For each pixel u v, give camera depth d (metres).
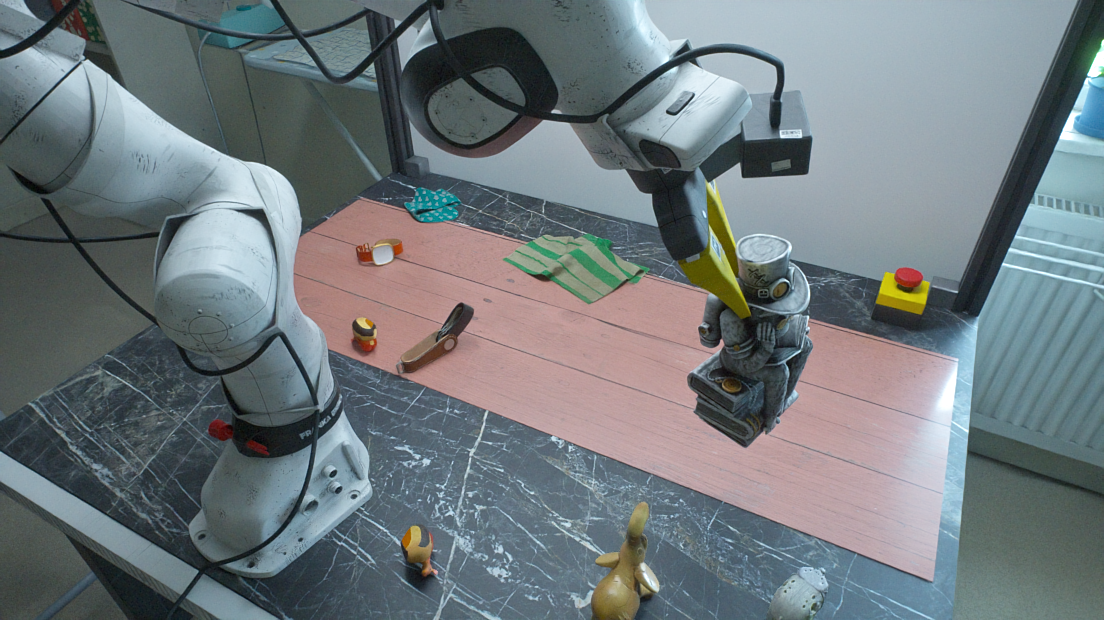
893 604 0.741
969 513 1.711
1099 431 1.589
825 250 1.231
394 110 1.475
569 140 1.357
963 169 1.054
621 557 0.706
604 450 0.916
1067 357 1.532
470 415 0.972
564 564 0.785
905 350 1.064
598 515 0.836
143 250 2.746
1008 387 1.637
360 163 2.438
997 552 1.624
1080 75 0.891
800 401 0.981
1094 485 1.747
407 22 0.455
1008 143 1.006
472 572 0.779
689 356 1.061
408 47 1.417
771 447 0.915
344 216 1.422
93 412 0.988
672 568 0.779
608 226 1.376
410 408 0.985
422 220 1.397
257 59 1.814
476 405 0.985
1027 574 1.579
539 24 0.429
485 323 1.134
